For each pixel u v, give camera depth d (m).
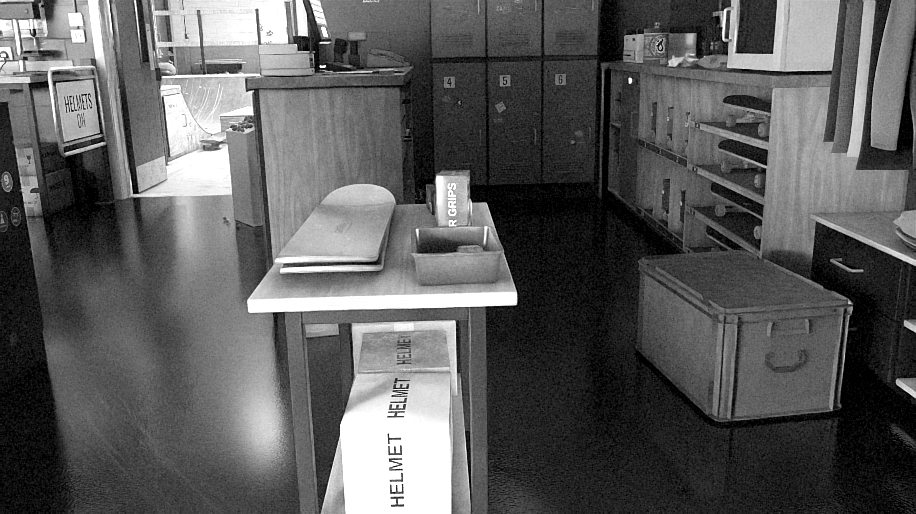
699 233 3.750
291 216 3.186
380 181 3.159
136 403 2.403
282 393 2.450
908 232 2.175
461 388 2.151
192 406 2.373
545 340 2.841
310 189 3.160
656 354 2.582
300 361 1.404
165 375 2.607
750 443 2.081
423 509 1.506
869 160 2.041
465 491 1.589
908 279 2.199
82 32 5.483
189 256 4.131
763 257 2.858
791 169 2.779
